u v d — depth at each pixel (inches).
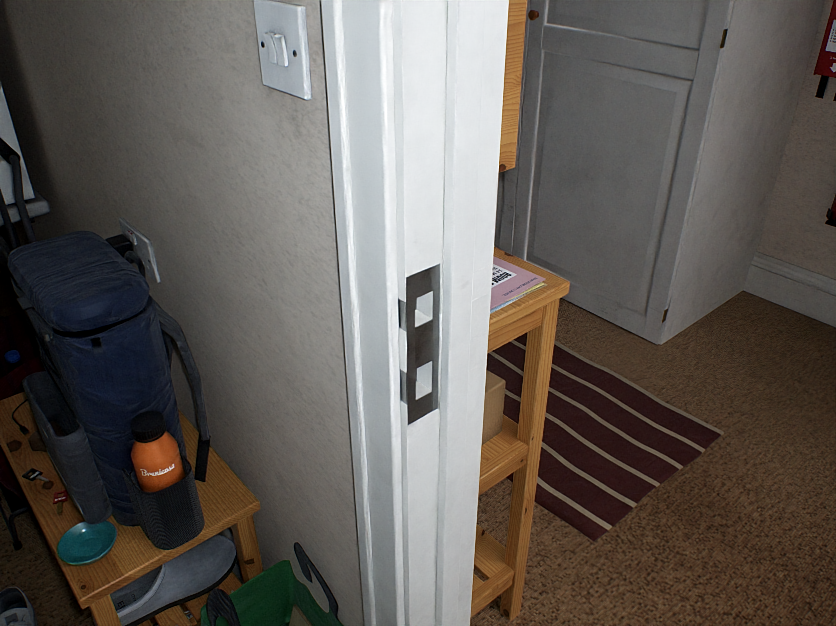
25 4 53.44
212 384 49.62
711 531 68.22
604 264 98.02
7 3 57.67
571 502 71.37
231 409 48.21
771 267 104.49
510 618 59.66
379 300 26.95
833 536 67.51
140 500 40.77
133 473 41.78
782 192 100.04
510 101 33.40
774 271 104.23
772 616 60.07
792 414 83.37
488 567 56.81
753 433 80.50
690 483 73.79
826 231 97.16
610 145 90.37
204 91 33.84
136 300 37.76
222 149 34.54
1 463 60.42
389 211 24.61
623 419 82.49
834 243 96.88
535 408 47.35
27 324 65.85
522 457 49.47
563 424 81.77
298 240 31.63
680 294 93.65
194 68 33.81
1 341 66.76
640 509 70.74
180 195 41.36
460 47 22.56
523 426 48.92
